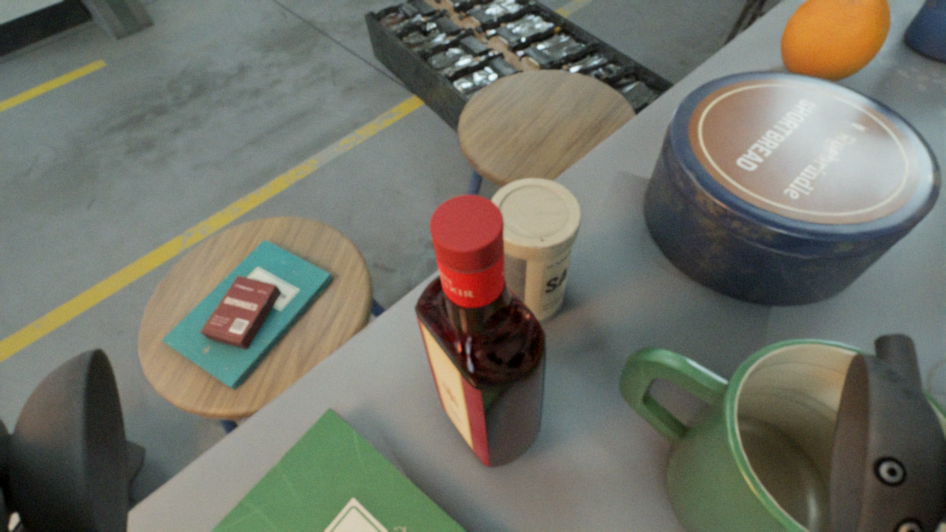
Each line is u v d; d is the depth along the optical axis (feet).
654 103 1.398
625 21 6.062
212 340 2.034
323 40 6.161
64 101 5.694
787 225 0.839
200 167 4.932
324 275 2.194
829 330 0.975
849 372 0.334
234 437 0.913
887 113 0.986
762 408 0.803
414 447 0.886
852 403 0.343
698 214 0.935
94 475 0.336
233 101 5.531
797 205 0.862
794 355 0.649
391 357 0.990
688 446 0.715
